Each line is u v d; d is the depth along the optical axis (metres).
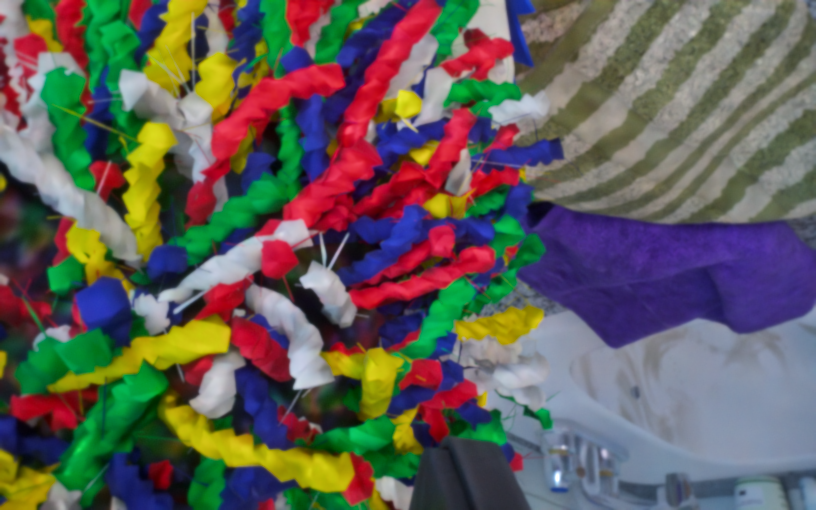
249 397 0.094
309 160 0.105
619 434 0.813
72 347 0.075
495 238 0.111
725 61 0.303
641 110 0.311
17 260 0.101
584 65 0.298
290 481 0.095
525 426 0.815
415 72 0.111
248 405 0.094
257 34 0.103
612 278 0.446
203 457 0.098
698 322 0.554
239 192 0.107
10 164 0.081
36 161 0.081
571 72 0.300
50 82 0.080
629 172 0.338
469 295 0.114
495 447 0.068
